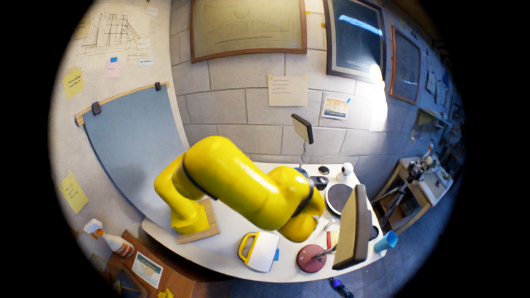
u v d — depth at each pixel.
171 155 0.615
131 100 0.332
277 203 0.155
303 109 0.591
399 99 0.413
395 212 0.541
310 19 0.369
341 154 0.676
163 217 0.378
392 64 0.338
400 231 0.307
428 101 0.285
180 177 0.157
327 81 0.501
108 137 0.228
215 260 0.266
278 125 0.658
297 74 0.515
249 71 0.542
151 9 0.244
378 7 0.180
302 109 0.592
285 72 0.520
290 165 0.735
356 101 0.510
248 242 0.342
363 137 0.594
